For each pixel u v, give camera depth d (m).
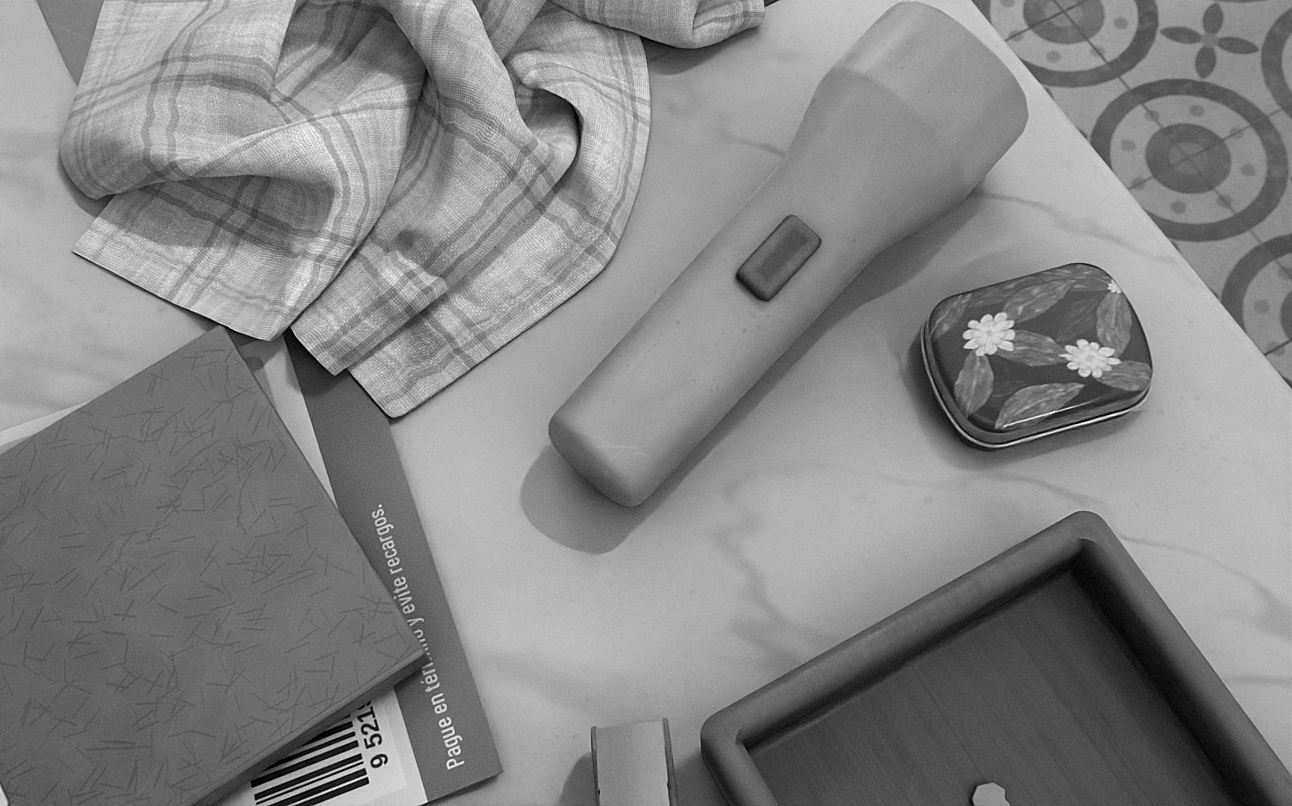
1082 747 0.376
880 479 0.414
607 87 0.460
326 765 0.389
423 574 0.407
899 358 0.429
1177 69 1.426
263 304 0.433
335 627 0.391
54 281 0.454
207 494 0.409
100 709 0.386
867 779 0.375
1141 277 0.436
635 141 0.458
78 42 0.490
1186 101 1.410
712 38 0.468
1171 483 0.410
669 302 0.399
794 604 0.401
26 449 0.418
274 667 0.388
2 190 0.469
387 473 0.420
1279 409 0.417
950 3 0.480
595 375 0.396
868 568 0.404
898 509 0.410
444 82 0.433
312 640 0.390
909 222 0.414
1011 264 0.440
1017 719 0.379
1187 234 1.352
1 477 0.415
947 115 0.403
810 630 0.398
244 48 0.458
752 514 0.412
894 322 0.434
